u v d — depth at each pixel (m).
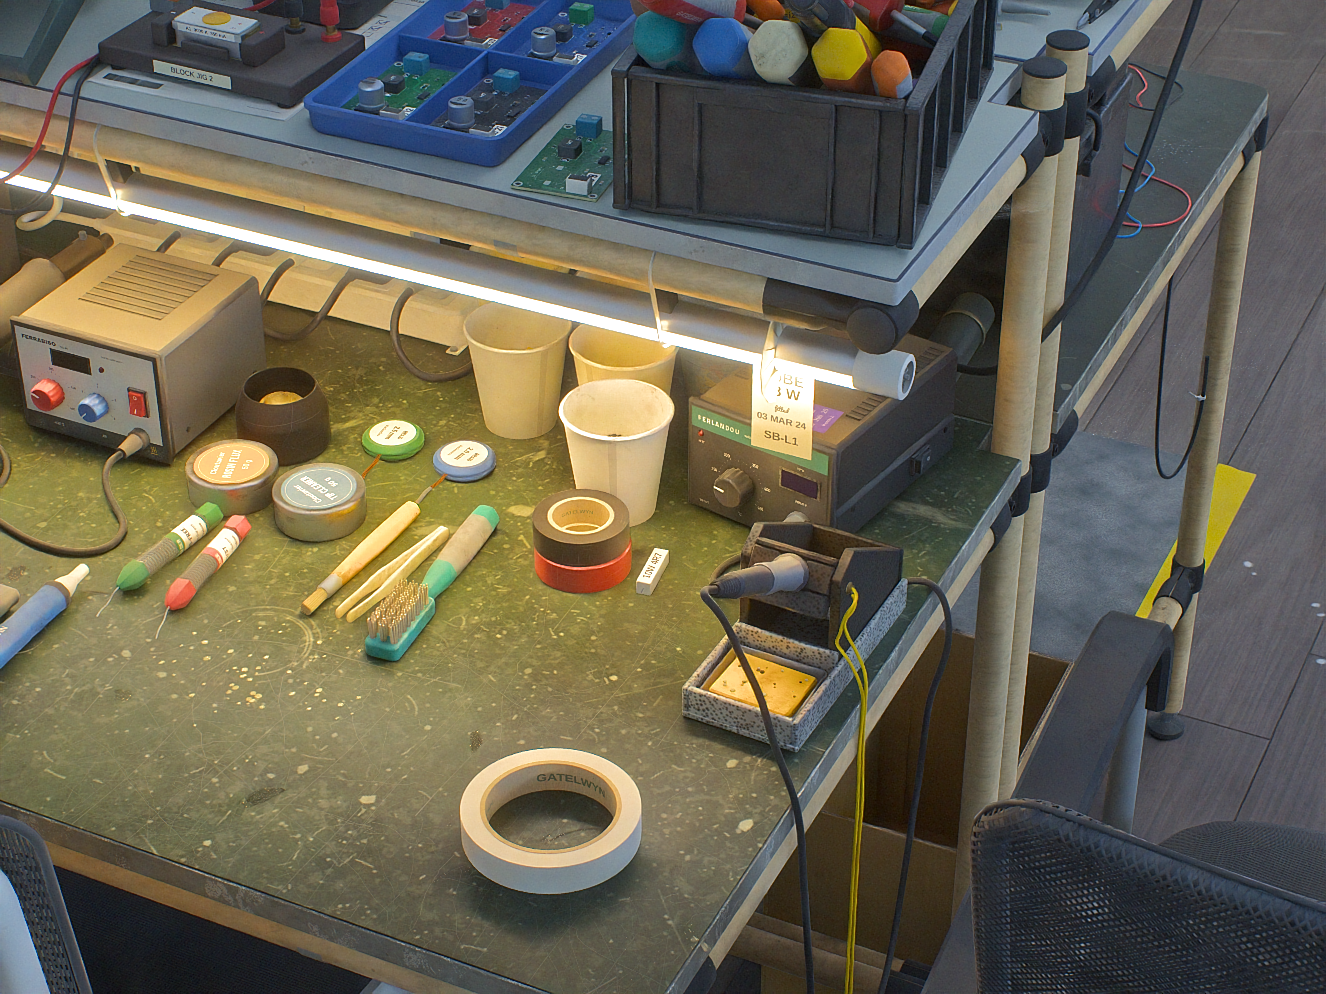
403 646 1.633
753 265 1.496
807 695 1.583
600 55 1.671
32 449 1.838
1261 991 1.305
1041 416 1.867
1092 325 1.999
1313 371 3.377
